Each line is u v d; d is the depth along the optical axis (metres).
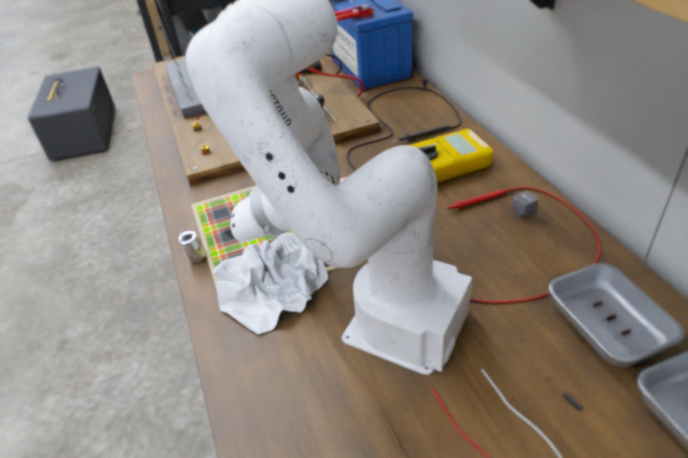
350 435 0.657
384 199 0.552
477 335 0.748
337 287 0.837
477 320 0.767
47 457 1.642
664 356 0.698
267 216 0.758
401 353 0.711
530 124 0.999
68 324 2.032
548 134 0.959
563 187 0.964
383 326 0.693
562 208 0.925
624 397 0.662
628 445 0.618
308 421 0.675
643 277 0.798
